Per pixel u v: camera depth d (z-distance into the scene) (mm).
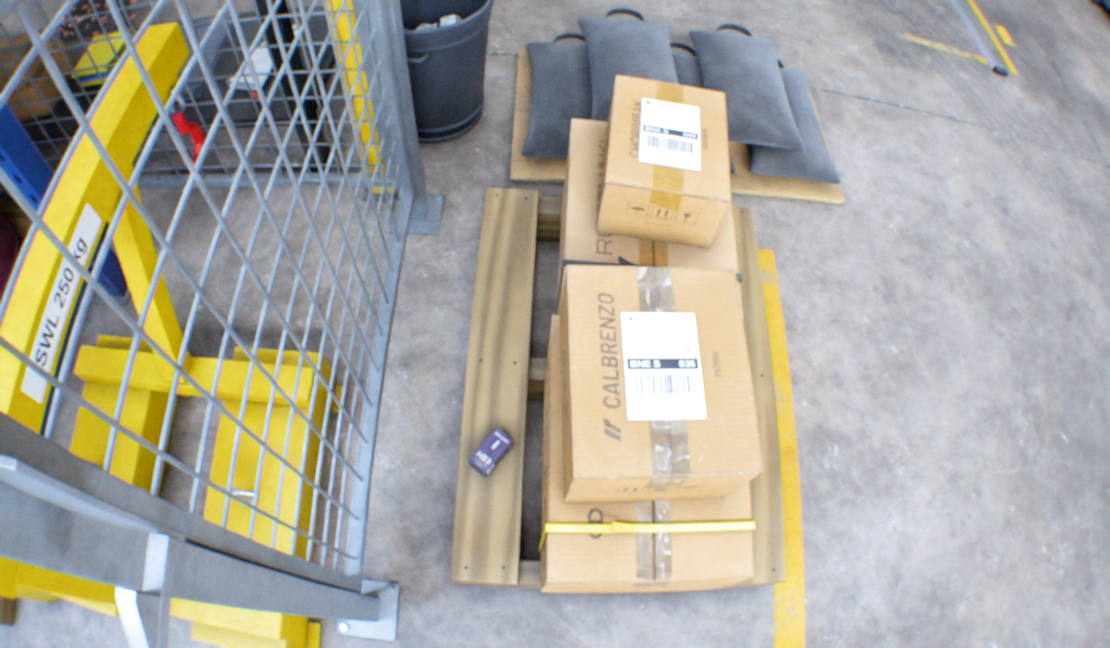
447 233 1586
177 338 1124
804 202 1709
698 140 1060
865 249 1654
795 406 1435
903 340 1532
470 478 1182
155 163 1653
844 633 1196
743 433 812
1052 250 1733
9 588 557
